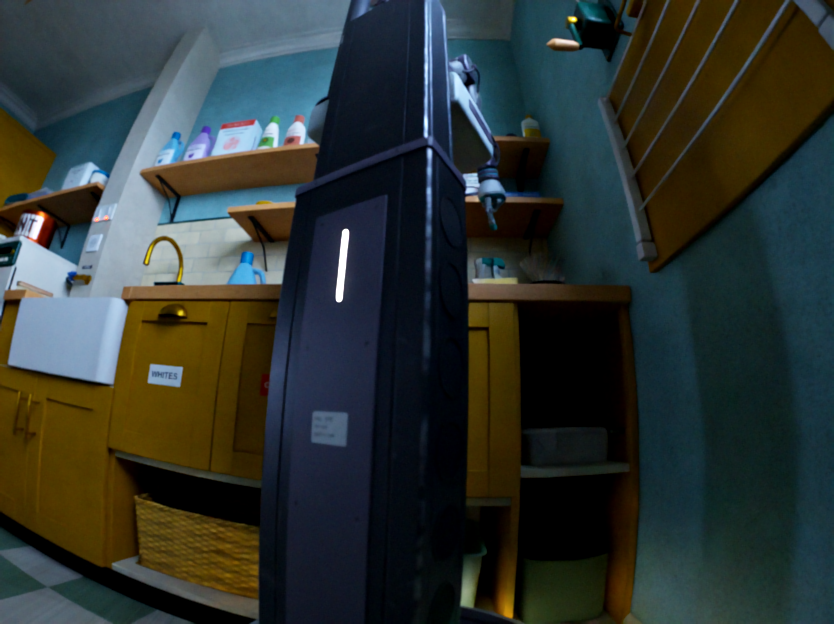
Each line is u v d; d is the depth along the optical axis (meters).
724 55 0.361
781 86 0.276
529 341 1.182
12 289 1.084
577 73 0.995
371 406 0.338
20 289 1.004
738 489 0.380
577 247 1.144
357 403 0.347
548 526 1.023
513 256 1.495
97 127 2.185
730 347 0.441
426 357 0.328
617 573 0.653
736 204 0.418
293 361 0.412
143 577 0.700
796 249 0.310
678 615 0.429
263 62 2.104
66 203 1.650
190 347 0.865
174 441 0.788
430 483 0.302
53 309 0.926
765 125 0.319
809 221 0.285
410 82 0.471
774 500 0.307
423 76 0.461
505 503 0.699
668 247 0.593
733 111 0.374
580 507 0.944
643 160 0.628
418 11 0.524
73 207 1.696
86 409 0.844
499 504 0.700
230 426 0.787
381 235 0.391
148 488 0.918
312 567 0.320
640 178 0.679
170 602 0.719
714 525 0.413
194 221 1.732
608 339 0.865
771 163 0.322
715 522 0.413
